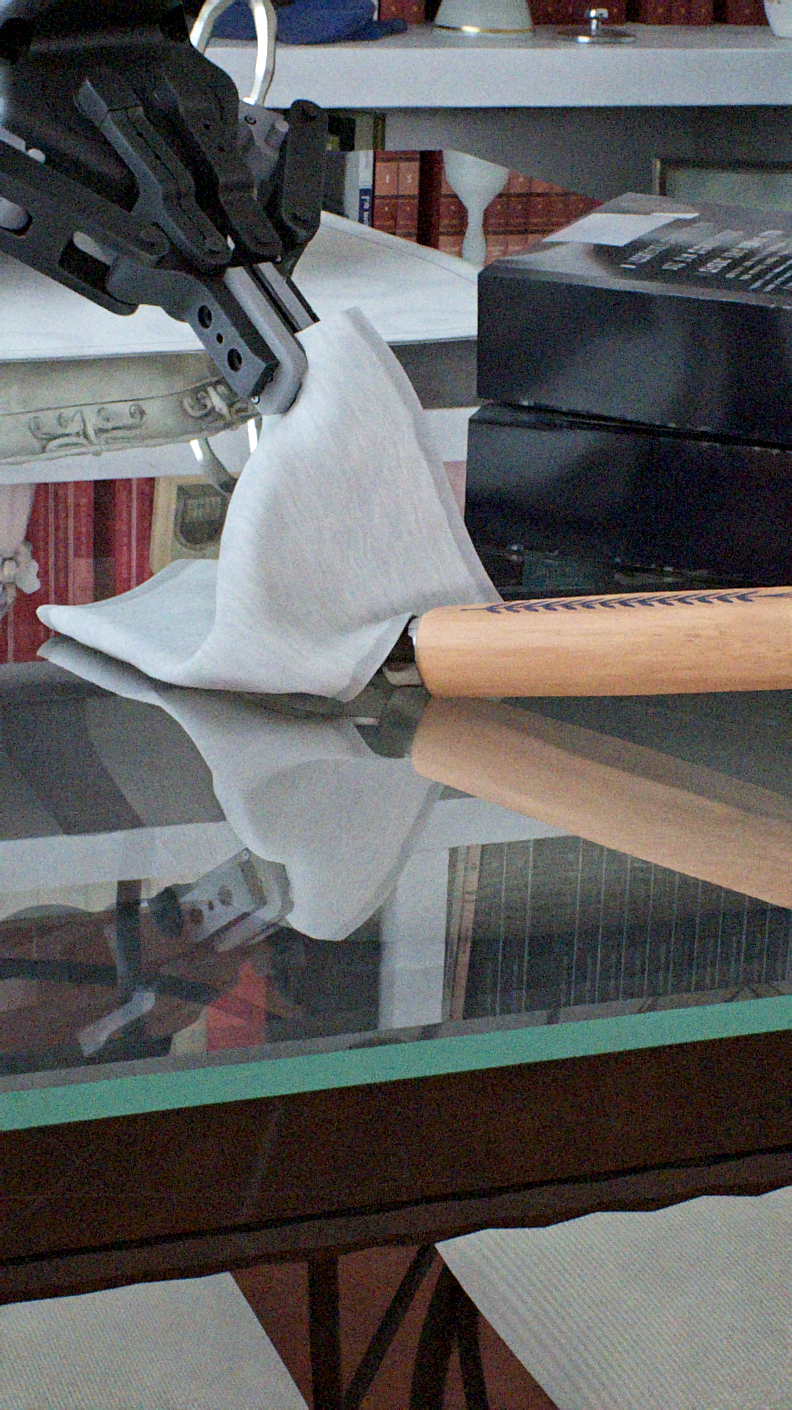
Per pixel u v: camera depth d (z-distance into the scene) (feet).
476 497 2.974
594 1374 3.108
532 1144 1.929
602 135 9.071
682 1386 3.004
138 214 2.620
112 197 2.623
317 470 2.542
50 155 2.609
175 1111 1.826
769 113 8.715
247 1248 1.868
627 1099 1.946
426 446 2.586
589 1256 3.226
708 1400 2.972
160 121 2.675
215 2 4.748
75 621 2.593
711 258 2.930
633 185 9.160
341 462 2.551
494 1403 6.003
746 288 2.833
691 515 2.886
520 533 2.965
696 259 2.929
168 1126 1.828
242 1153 1.853
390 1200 1.903
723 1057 1.963
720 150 9.034
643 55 7.671
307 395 2.559
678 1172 1.975
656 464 2.886
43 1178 1.807
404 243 4.901
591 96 7.654
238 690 2.468
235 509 2.514
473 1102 1.903
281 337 2.562
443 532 2.601
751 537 2.868
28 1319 2.920
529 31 7.908
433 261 4.729
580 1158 1.946
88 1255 1.833
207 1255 1.857
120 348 3.929
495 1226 1.936
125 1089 1.764
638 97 7.702
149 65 2.719
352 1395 4.858
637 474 2.897
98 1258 1.835
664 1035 1.893
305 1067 1.804
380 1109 1.879
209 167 2.641
